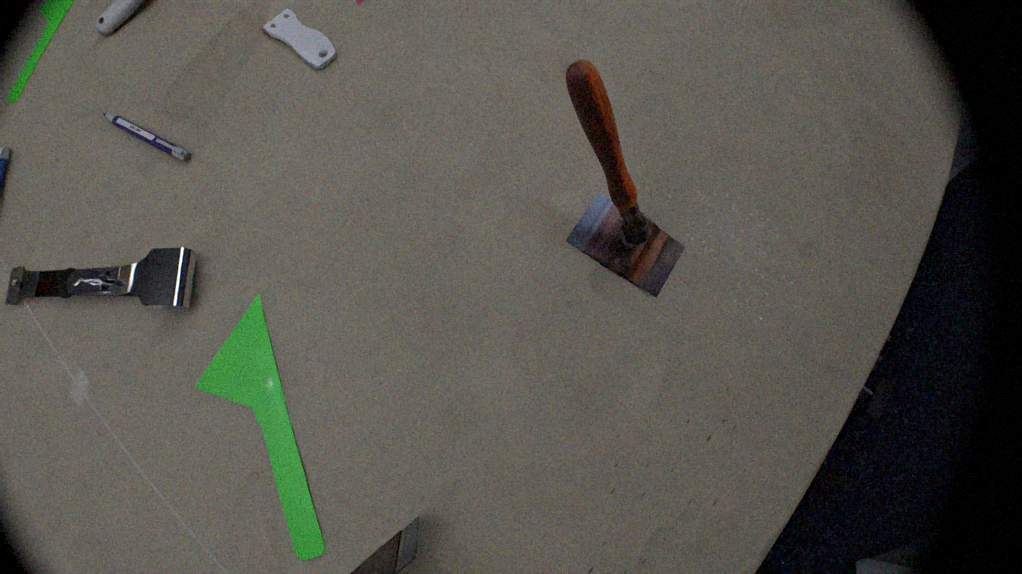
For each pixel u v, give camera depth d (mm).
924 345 1280
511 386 410
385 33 514
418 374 411
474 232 449
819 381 416
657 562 372
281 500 377
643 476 391
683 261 446
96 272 416
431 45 510
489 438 397
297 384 406
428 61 504
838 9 555
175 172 461
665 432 402
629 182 370
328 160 467
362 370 411
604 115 320
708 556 373
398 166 467
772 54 523
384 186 460
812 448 399
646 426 403
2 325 412
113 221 445
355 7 524
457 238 447
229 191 456
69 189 454
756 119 495
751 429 403
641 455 396
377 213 452
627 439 400
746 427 404
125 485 377
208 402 400
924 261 1358
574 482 389
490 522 379
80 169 461
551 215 456
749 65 516
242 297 427
